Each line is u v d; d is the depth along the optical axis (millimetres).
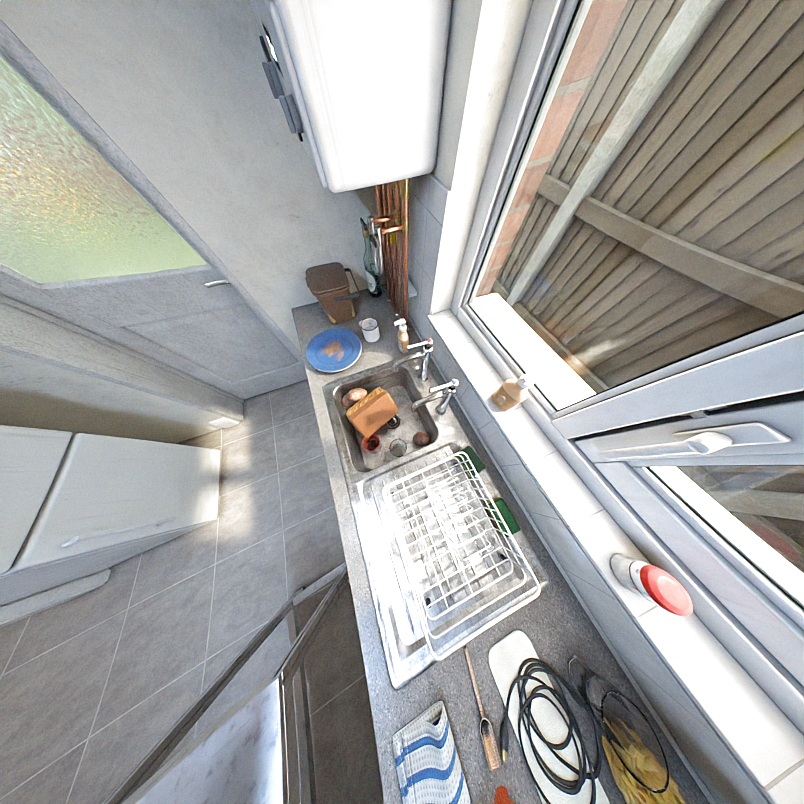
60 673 1155
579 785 420
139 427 1352
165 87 518
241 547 1326
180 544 1346
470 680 471
